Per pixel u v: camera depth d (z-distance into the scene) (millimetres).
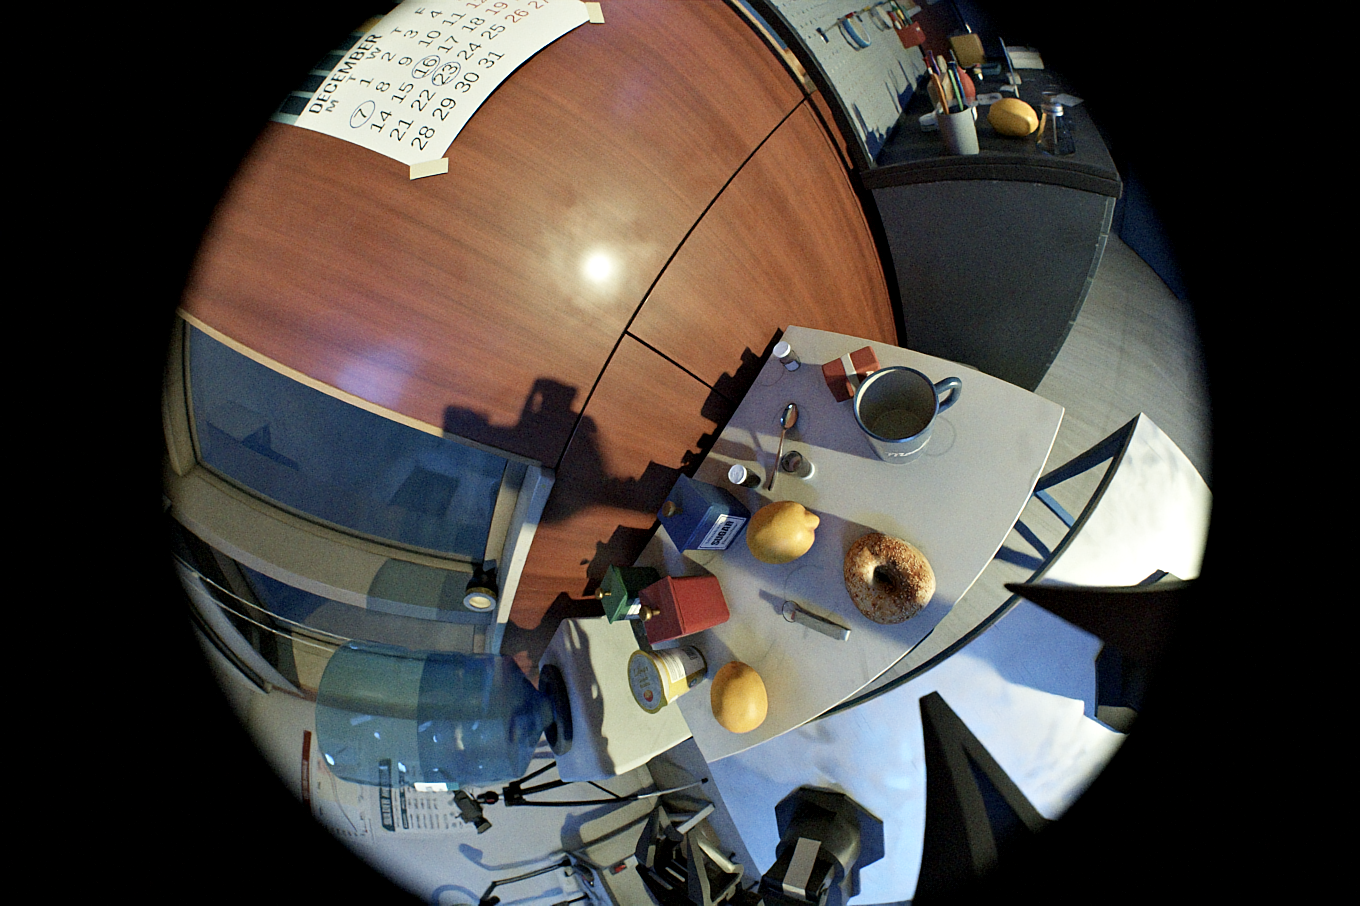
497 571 603
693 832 70
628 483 443
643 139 188
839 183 320
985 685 112
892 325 656
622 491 446
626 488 447
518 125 123
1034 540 339
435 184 118
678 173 229
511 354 258
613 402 357
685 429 446
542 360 281
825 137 254
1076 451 271
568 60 90
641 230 255
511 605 421
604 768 203
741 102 187
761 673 243
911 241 355
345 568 297
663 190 236
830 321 495
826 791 158
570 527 427
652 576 432
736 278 347
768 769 236
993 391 153
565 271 242
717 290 344
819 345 347
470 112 86
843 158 290
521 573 420
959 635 420
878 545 191
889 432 234
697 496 303
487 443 289
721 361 413
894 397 214
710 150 223
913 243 356
